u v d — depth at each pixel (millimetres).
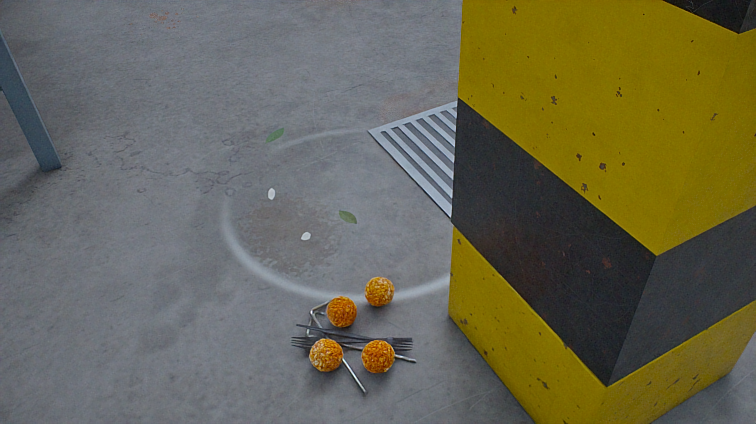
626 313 573
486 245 777
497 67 624
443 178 1234
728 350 795
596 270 592
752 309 740
